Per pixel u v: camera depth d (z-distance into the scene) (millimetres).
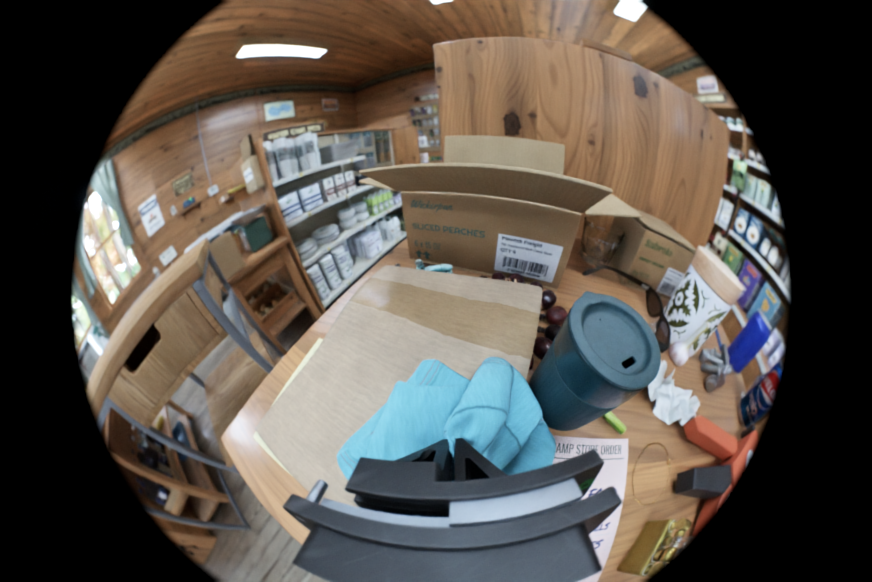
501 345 175
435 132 3060
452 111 341
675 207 206
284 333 1343
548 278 256
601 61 109
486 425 99
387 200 1876
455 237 282
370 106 3065
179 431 418
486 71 245
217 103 793
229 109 1036
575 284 270
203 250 314
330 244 1391
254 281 856
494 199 224
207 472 339
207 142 1030
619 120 185
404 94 2711
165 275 233
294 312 1175
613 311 104
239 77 729
